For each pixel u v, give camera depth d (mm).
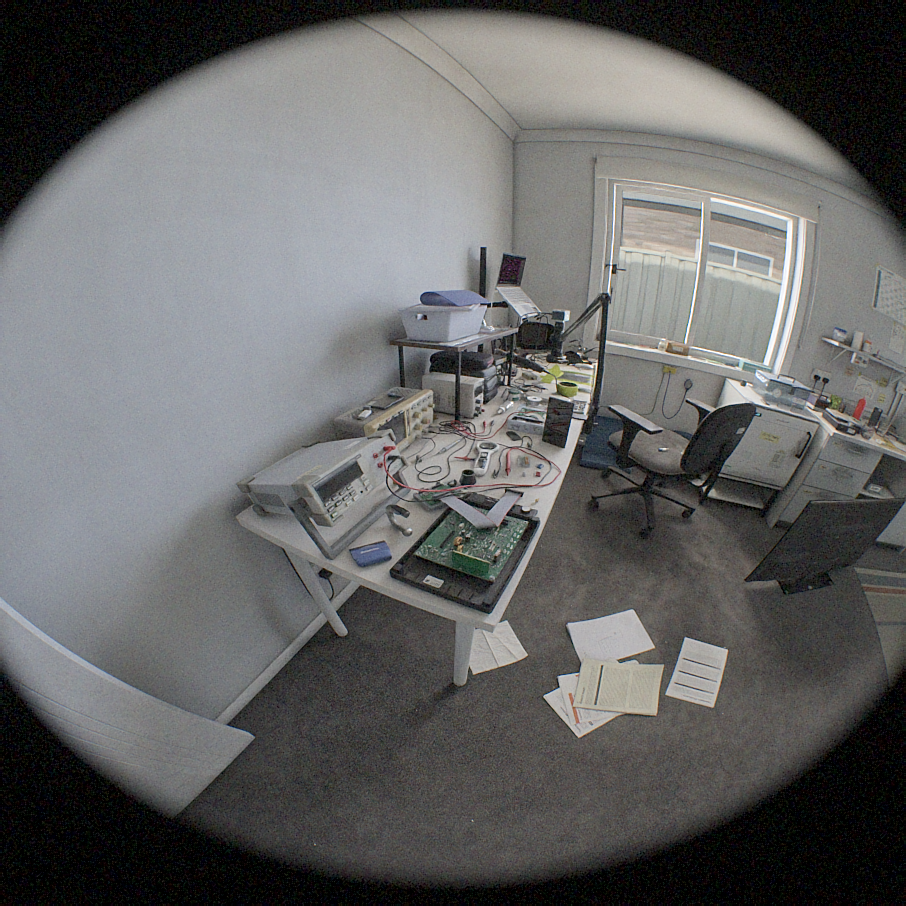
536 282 1949
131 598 475
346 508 586
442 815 484
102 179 210
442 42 444
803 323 1309
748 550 1389
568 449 984
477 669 989
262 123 377
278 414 785
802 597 1037
